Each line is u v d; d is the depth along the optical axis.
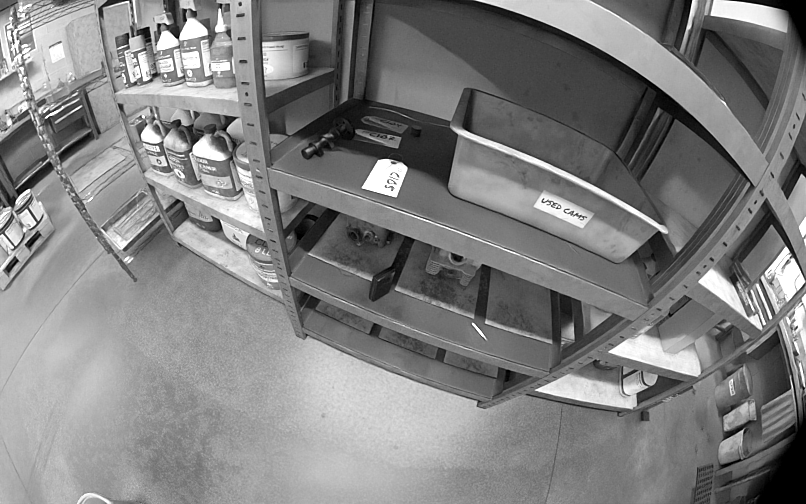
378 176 0.482
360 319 1.039
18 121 1.091
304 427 0.834
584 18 0.150
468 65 0.627
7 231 0.788
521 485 0.648
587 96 0.517
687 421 0.569
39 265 1.019
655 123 0.432
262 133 0.428
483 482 0.684
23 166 1.547
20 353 0.576
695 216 0.471
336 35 0.653
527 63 0.549
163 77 0.623
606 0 0.315
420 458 0.773
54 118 1.607
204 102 0.545
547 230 0.416
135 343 0.920
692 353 0.476
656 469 0.456
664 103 0.341
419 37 0.625
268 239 0.643
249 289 1.237
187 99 0.559
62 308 0.895
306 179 0.466
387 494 0.668
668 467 0.419
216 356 0.978
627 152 0.524
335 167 0.495
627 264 0.386
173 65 0.593
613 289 0.339
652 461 0.507
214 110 0.551
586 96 0.519
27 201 0.957
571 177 0.320
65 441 0.437
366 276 0.756
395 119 0.692
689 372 0.423
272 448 0.755
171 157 0.856
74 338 0.814
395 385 0.988
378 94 0.796
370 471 0.732
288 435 0.802
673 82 0.127
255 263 1.012
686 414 0.609
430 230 0.424
